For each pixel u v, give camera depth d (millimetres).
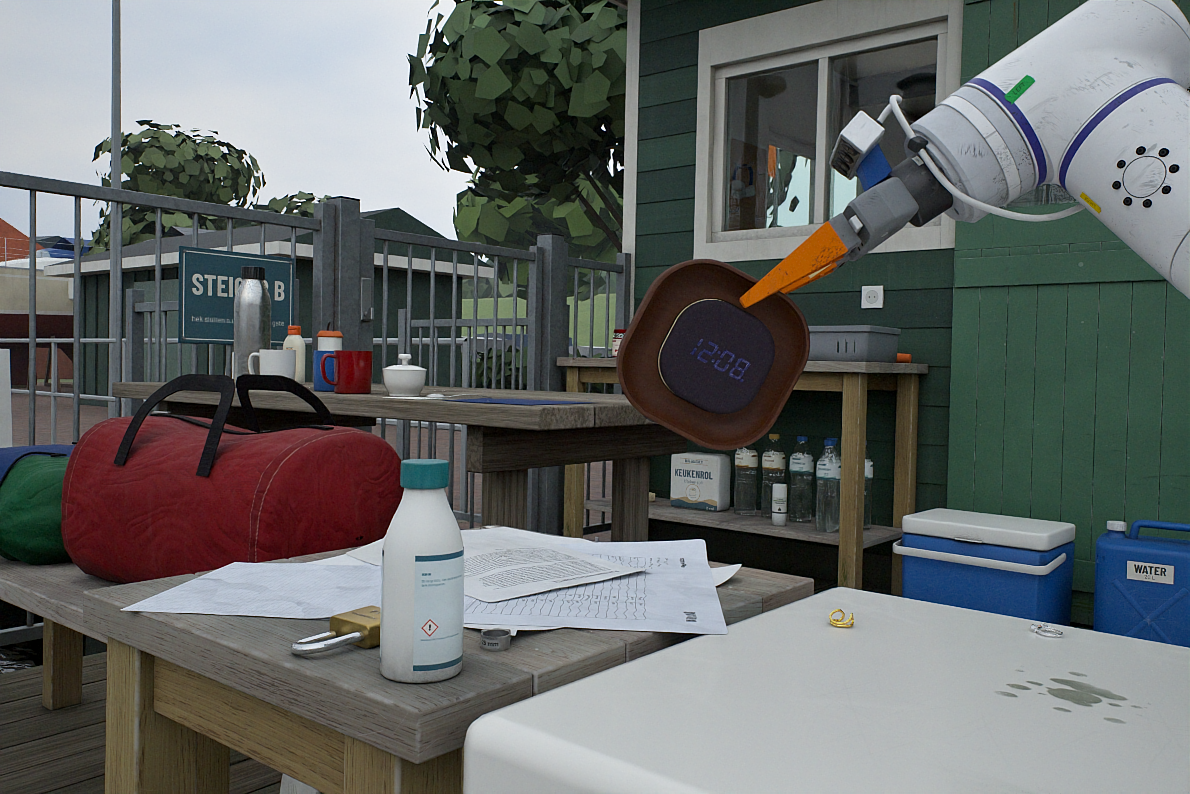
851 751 576
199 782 1327
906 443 3571
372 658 735
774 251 3982
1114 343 3149
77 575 1664
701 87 4201
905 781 536
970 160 744
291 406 2101
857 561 3240
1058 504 3257
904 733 607
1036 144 740
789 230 3980
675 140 4294
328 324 3049
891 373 3626
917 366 3507
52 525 1700
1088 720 638
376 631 760
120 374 2716
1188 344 3021
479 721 620
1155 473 3079
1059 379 3252
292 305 3117
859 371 3181
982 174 747
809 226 3924
